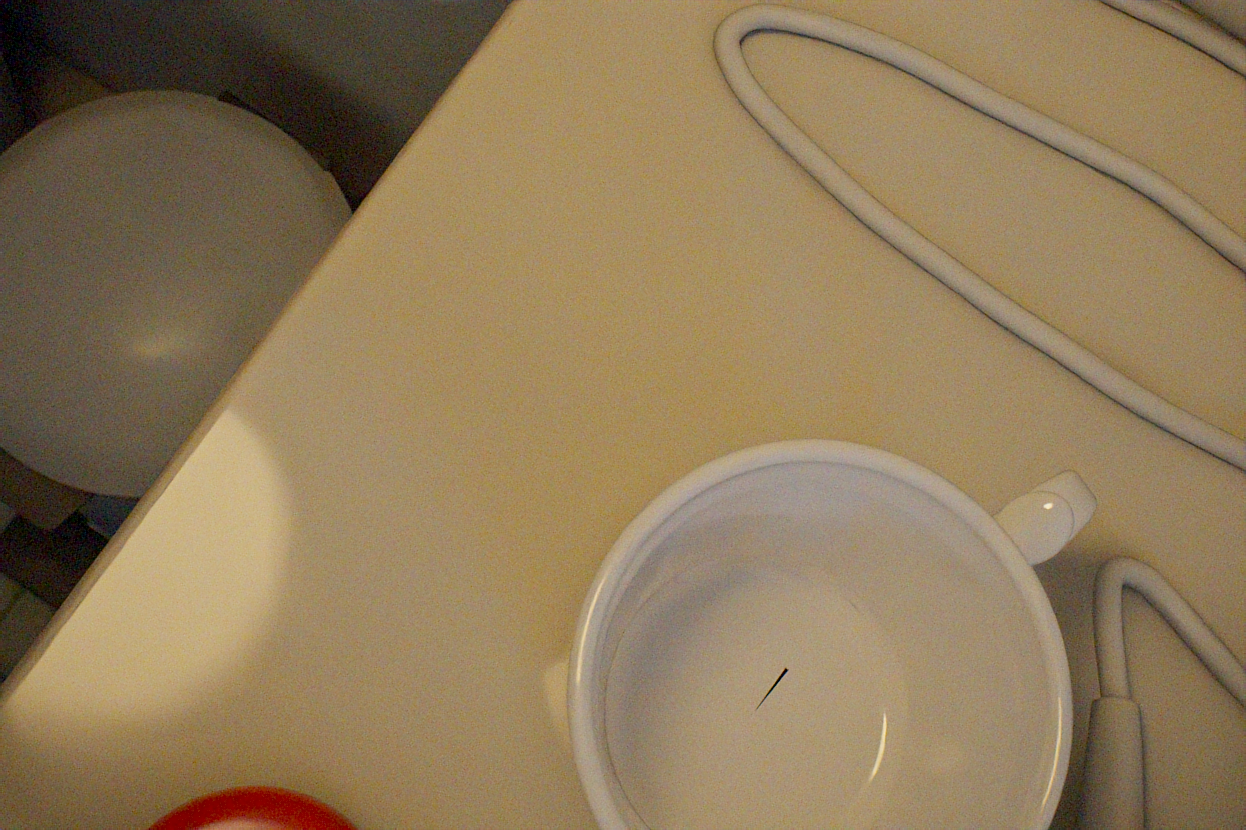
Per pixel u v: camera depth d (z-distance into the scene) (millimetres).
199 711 380
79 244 924
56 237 925
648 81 436
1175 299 435
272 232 944
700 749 385
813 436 414
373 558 394
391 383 406
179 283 923
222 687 382
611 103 433
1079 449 421
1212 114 451
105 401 908
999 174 440
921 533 351
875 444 415
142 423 910
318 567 392
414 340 410
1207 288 437
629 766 382
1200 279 437
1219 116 451
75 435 907
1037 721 332
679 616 393
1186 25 452
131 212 931
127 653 382
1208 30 452
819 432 415
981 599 347
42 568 1145
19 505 912
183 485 394
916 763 378
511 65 433
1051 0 456
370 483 399
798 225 429
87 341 910
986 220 435
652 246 423
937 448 417
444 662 389
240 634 386
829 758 387
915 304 427
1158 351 431
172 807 374
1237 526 420
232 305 925
